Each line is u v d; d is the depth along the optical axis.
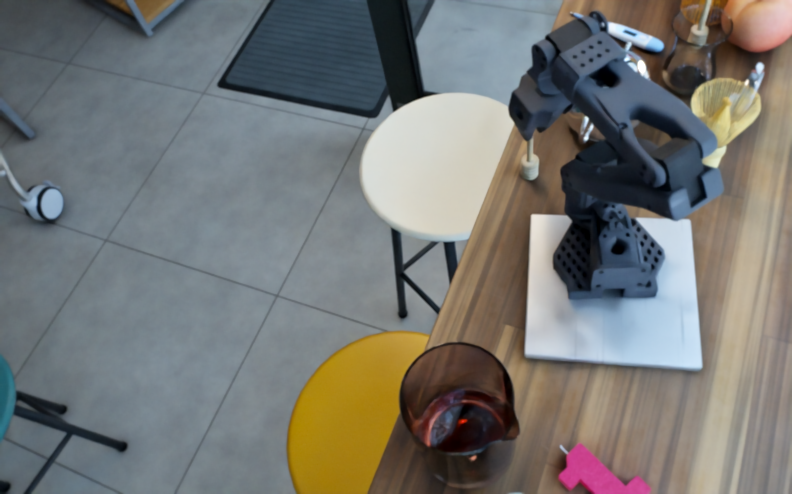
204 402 1.754
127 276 1.993
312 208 2.006
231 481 1.640
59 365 1.880
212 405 1.747
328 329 1.801
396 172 1.201
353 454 0.966
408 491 0.646
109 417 1.777
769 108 0.794
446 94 1.270
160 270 1.984
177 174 2.159
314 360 1.763
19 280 2.050
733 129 0.669
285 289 1.883
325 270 1.893
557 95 0.638
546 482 0.630
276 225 1.997
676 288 0.691
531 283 0.720
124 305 1.944
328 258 1.911
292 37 2.380
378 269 1.867
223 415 1.728
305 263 1.915
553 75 0.572
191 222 2.054
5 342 1.947
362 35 2.328
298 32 2.388
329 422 0.994
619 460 0.629
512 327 0.711
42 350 1.913
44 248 2.097
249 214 2.033
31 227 2.148
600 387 0.665
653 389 0.656
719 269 0.705
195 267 1.969
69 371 1.865
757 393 0.638
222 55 2.403
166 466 1.686
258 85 2.289
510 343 0.702
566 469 0.619
